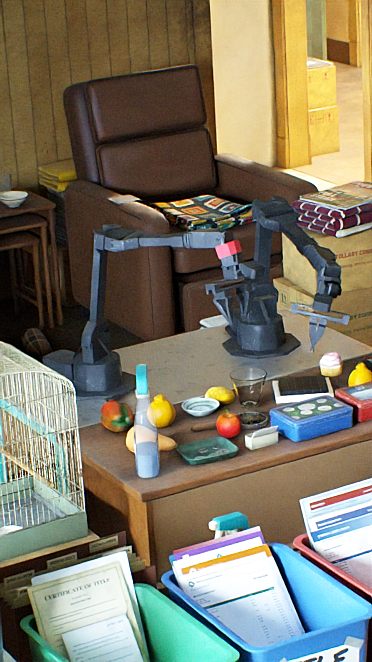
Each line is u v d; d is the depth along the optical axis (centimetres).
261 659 354.9
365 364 473.8
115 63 812.0
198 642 363.2
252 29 987.6
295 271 624.5
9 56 786.2
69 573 374.2
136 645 376.0
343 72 1255.6
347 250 611.0
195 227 733.1
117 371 488.0
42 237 764.9
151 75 774.8
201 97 787.3
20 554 415.7
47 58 795.2
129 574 380.2
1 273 814.1
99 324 484.5
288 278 631.0
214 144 848.6
